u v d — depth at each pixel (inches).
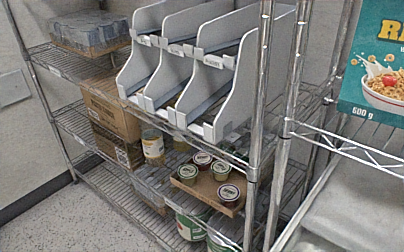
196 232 48.95
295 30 18.24
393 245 25.98
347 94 21.06
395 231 27.08
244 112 31.64
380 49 18.47
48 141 63.49
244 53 27.47
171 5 38.42
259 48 20.46
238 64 27.37
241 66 27.88
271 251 25.15
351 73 20.20
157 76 34.02
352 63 19.84
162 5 37.31
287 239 26.12
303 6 17.25
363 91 20.31
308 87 38.04
